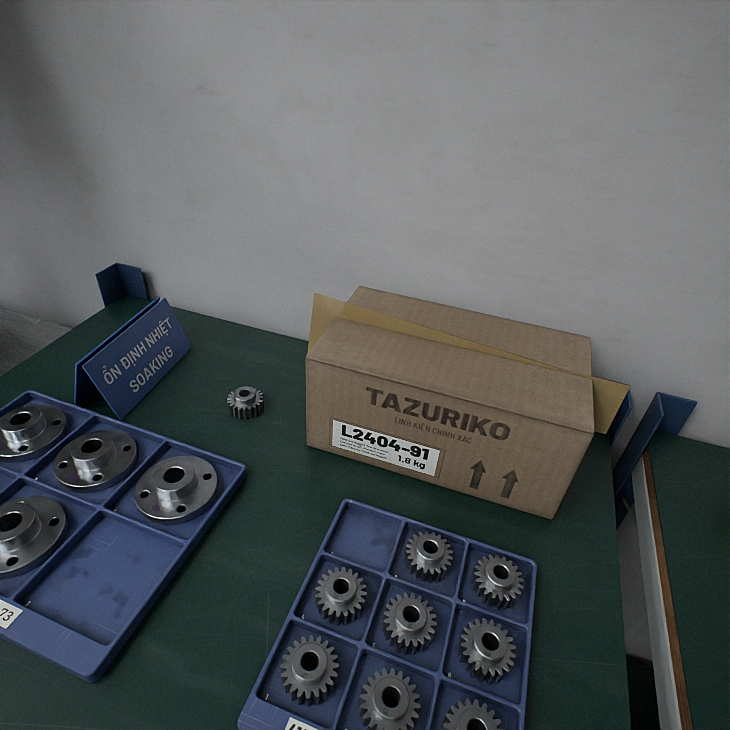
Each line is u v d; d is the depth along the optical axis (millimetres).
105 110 492
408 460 400
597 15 332
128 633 299
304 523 372
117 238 584
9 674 282
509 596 324
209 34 419
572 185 395
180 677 287
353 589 313
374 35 381
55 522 353
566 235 418
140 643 300
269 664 286
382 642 306
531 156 393
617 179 383
